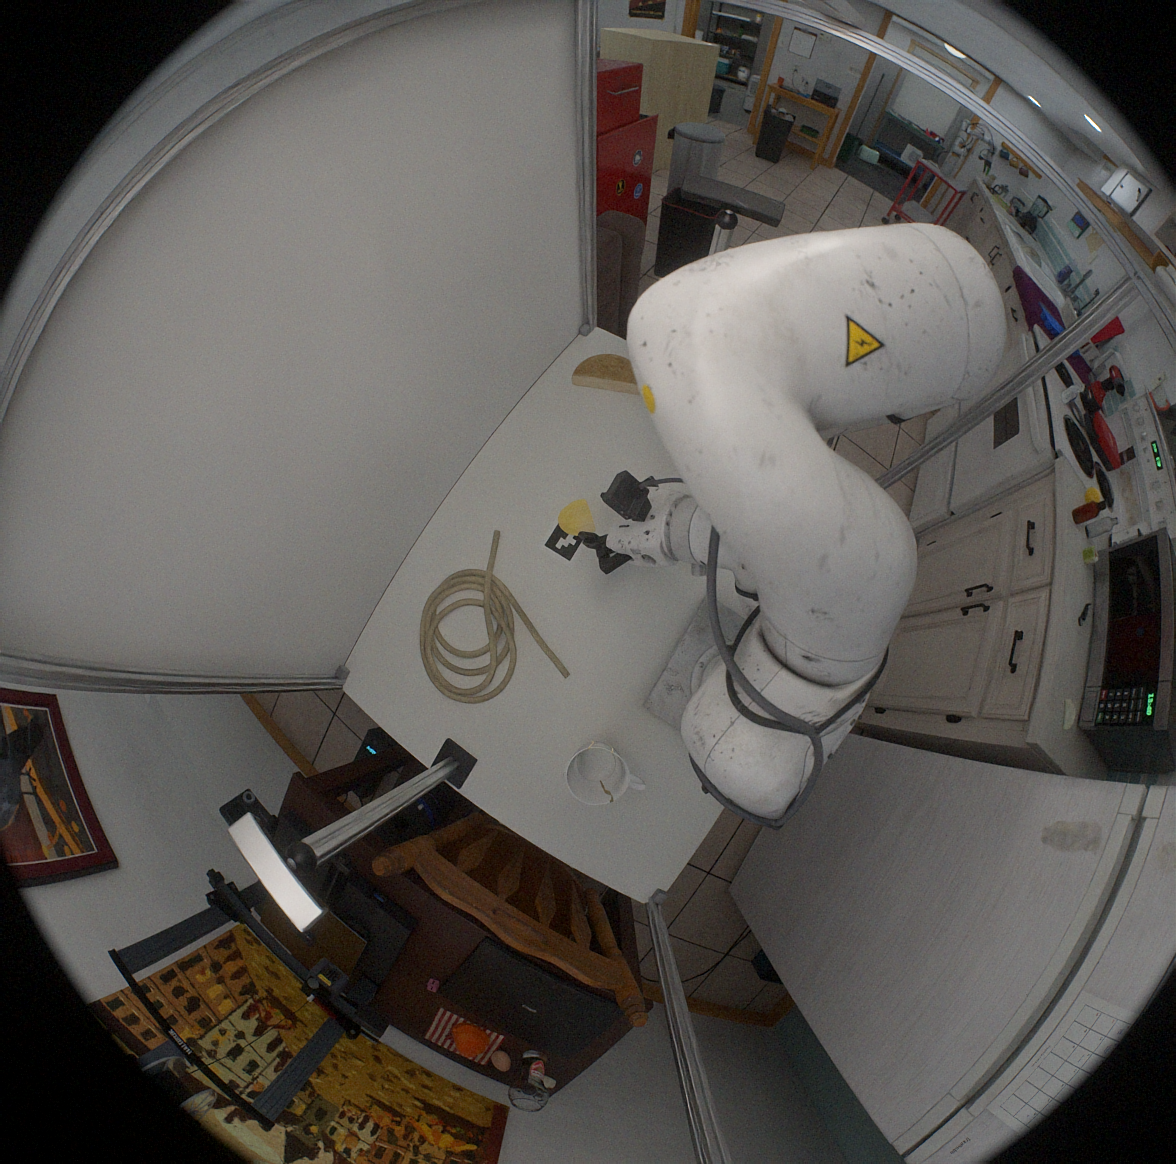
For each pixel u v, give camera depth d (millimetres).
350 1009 339
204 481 219
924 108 1649
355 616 561
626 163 1053
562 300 600
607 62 649
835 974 519
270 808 797
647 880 539
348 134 140
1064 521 602
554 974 528
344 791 725
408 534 601
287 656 432
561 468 667
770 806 199
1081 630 536
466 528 640
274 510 320
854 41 90
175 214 68
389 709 575
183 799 566
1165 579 293
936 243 85
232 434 229
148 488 162
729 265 111
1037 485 776
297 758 1194
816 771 181
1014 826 385
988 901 334
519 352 595
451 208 291
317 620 471
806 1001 523
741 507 122
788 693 198
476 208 318
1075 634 533
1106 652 457
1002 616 793
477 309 442
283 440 291
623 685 602
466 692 578
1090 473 659
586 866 541
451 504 647
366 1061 318
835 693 195
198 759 676
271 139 91
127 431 123
